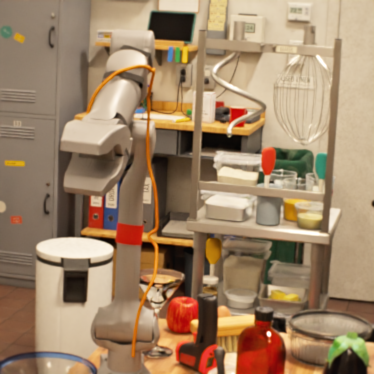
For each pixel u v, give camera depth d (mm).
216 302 1976
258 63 5513
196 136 3686
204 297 1987
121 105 1618
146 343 1923
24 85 5364
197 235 3763
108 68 1670
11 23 5322
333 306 5514
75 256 3970
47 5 5260
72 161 1602
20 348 4649
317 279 3693
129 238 1917
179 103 5636
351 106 5437
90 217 5498
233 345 2140
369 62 5375
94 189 1543
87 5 5613
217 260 3931
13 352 4593
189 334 2240
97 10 5669
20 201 5482
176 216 5692
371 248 5543
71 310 4003
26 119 5394
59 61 5297
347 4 5349
